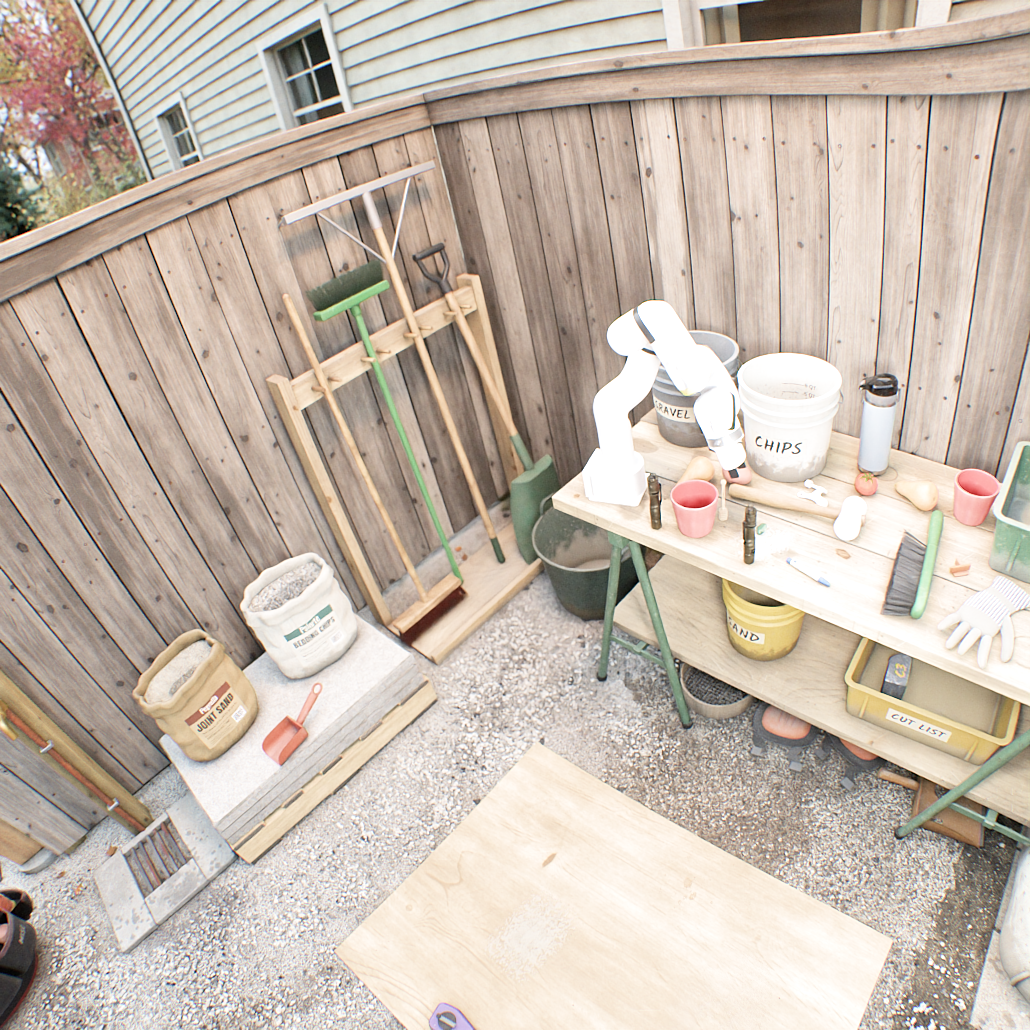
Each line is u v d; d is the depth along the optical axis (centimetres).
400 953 151.7
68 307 146.5
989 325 125.0
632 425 231.2
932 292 131.0
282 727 187.5
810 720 156.4
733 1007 126.5
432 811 187.4
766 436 148.0
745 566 134.9
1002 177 106.2
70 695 174.3
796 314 161.6
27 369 141.5
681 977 135.1
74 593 168.5
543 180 192.4
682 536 146.2
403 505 258.7
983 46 95.5
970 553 122.7
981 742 125.7
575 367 234.1
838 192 133.3
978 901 131.2
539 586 257.9
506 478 291.0
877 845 149.3
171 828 192.6
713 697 199.8
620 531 155.2
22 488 149.0
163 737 195.1
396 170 205.6
